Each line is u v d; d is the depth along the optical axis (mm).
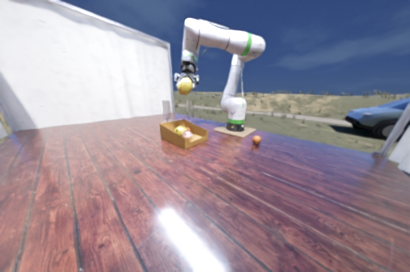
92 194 338
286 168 490
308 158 575
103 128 928
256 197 346
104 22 1014
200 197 340
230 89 1000
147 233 249
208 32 657
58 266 198
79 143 655
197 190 364
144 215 285
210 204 319
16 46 751
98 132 836
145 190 358
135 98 1343
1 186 354
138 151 590
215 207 311
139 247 226
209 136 830
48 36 825
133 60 1235
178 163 500
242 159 548
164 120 1260
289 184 401
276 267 205
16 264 198
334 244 240
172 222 272
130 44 1185
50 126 928
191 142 652
